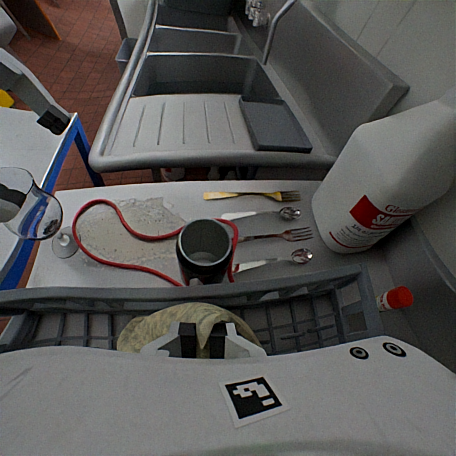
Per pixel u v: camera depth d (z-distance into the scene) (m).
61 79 2.096
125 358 0.073
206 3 1.214
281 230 0.412
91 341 0.273
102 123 0.502
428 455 0.052
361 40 0.441
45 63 2.195
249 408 0.056
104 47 2.629
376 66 0.374
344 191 0.333
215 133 0.561
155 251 0.361
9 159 0.484
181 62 0.879
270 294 0.330
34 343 0.254
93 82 2.142
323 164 0.534
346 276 0.277
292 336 0.270
